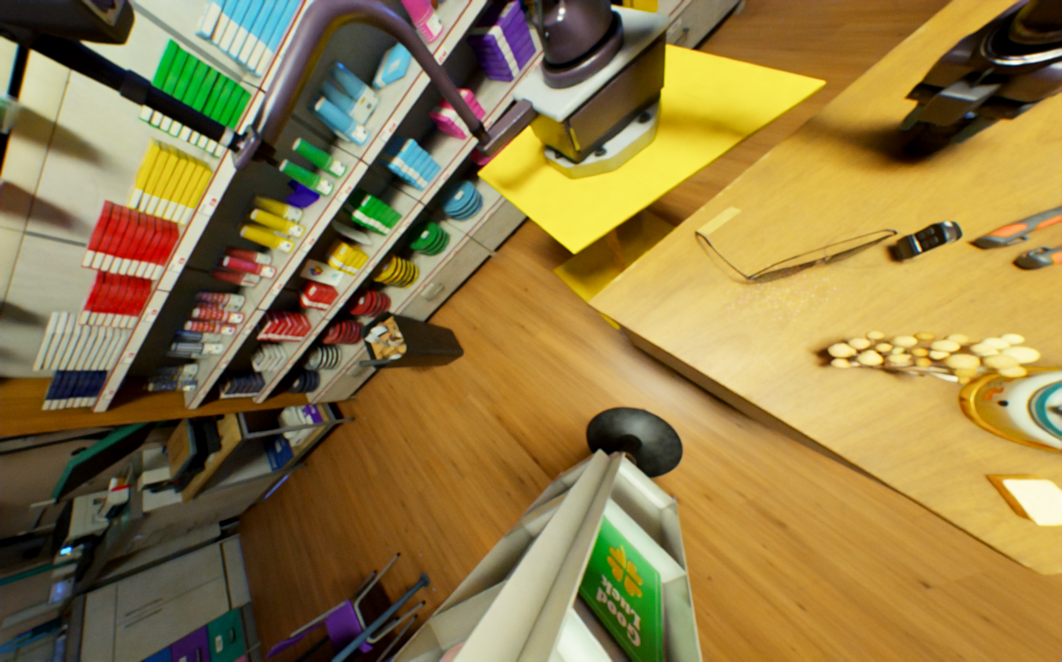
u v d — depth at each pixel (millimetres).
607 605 304
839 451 313
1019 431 242
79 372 1120
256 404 1698
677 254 432
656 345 426
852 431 311
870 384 310
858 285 329
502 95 1075
